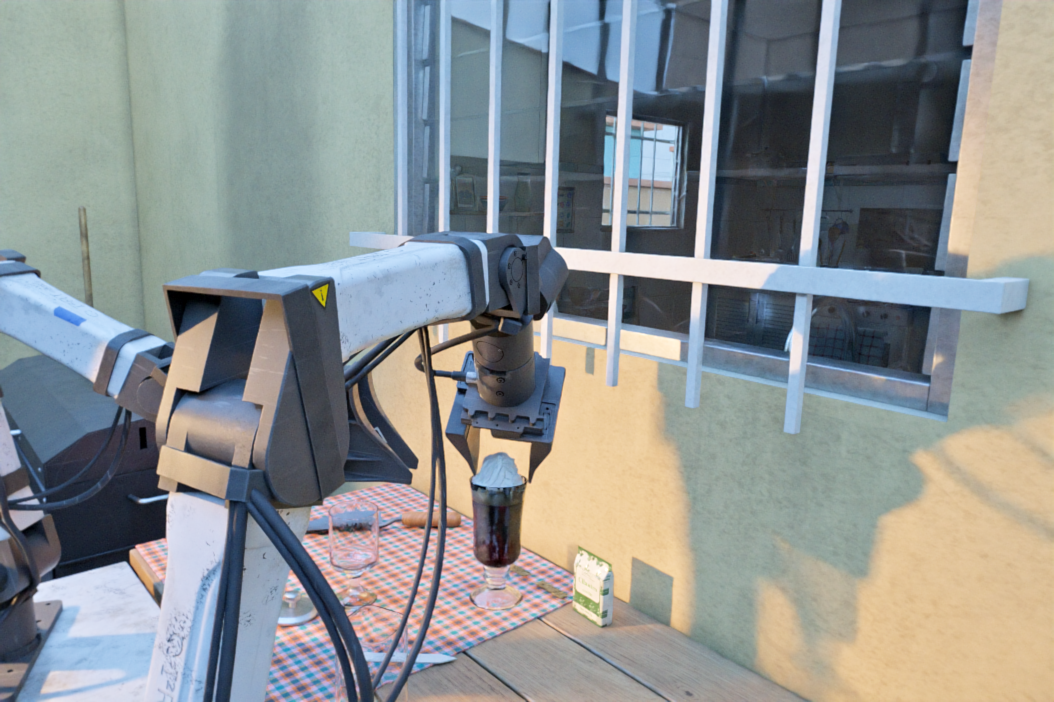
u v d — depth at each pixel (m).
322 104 1.579
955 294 0.624
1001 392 0.665
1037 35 0.619
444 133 1.154
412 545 1.188
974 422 0.684
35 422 1.451
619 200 0.897
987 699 0.699
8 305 0.720
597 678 0.865
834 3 0.680
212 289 0.396
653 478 0.984
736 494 0.888
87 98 2.600
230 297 0.421
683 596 0.965
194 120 2.188
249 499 0.374
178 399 0.420
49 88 2.523
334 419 0.419
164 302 2.602
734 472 0.887
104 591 0.958
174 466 0.403
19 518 0.780
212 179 2.123
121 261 2.749
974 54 0.677
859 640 0.789
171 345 0.769
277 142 1.768
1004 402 0.664
